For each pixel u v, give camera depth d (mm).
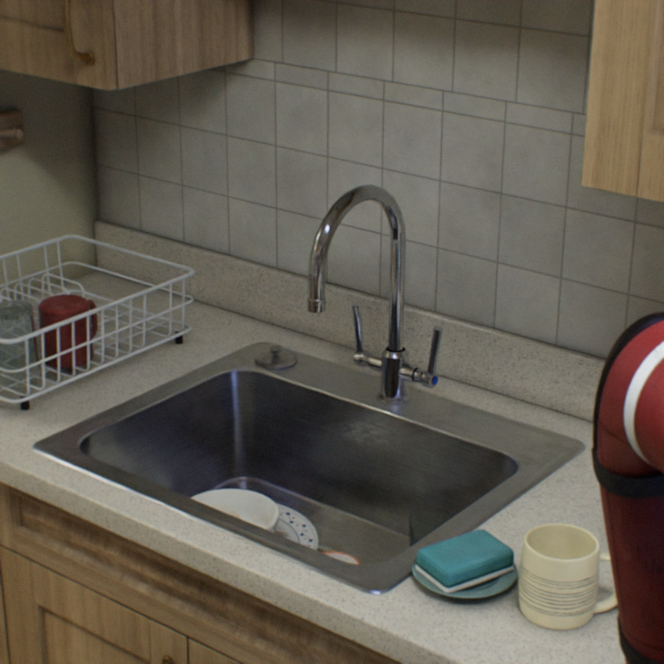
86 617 2032
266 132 2333
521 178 2055
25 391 2184
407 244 2222
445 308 2214
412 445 2101
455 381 2228
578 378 2084
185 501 1862
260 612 1798
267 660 1809
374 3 2121
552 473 1946
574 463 1974
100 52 2057
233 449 2302
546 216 2048
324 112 2244
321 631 1728
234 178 2410
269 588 1701
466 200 2127
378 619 1616
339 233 2302
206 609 1867
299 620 1747
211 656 1878
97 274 2673
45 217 2557
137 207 2583
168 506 1849
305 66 2240
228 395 2271
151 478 2168
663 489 987
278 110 2303
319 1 2184
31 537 2058
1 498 2073
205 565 1763
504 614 1627
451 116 2097
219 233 2473
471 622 1611
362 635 1625
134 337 2387
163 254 2559
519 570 1714
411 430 2095
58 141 2537
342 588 1675
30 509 2044
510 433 2054
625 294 2007
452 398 2170
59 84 2506
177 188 2504
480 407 2140
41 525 2033
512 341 2138
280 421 2257
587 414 2094
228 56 2255
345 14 2160
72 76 2110
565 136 1989
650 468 975
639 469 978
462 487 2062
